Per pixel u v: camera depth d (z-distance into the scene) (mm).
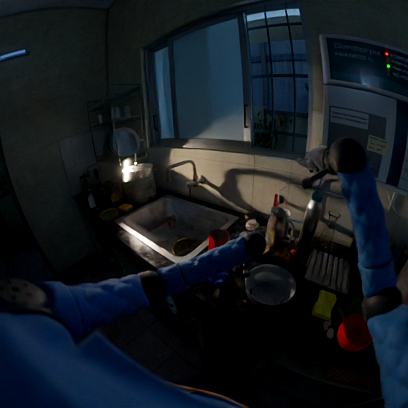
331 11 261
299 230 865
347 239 692
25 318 91
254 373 714
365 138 365
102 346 123
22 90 766
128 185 1203
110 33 1062
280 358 605
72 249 1645
